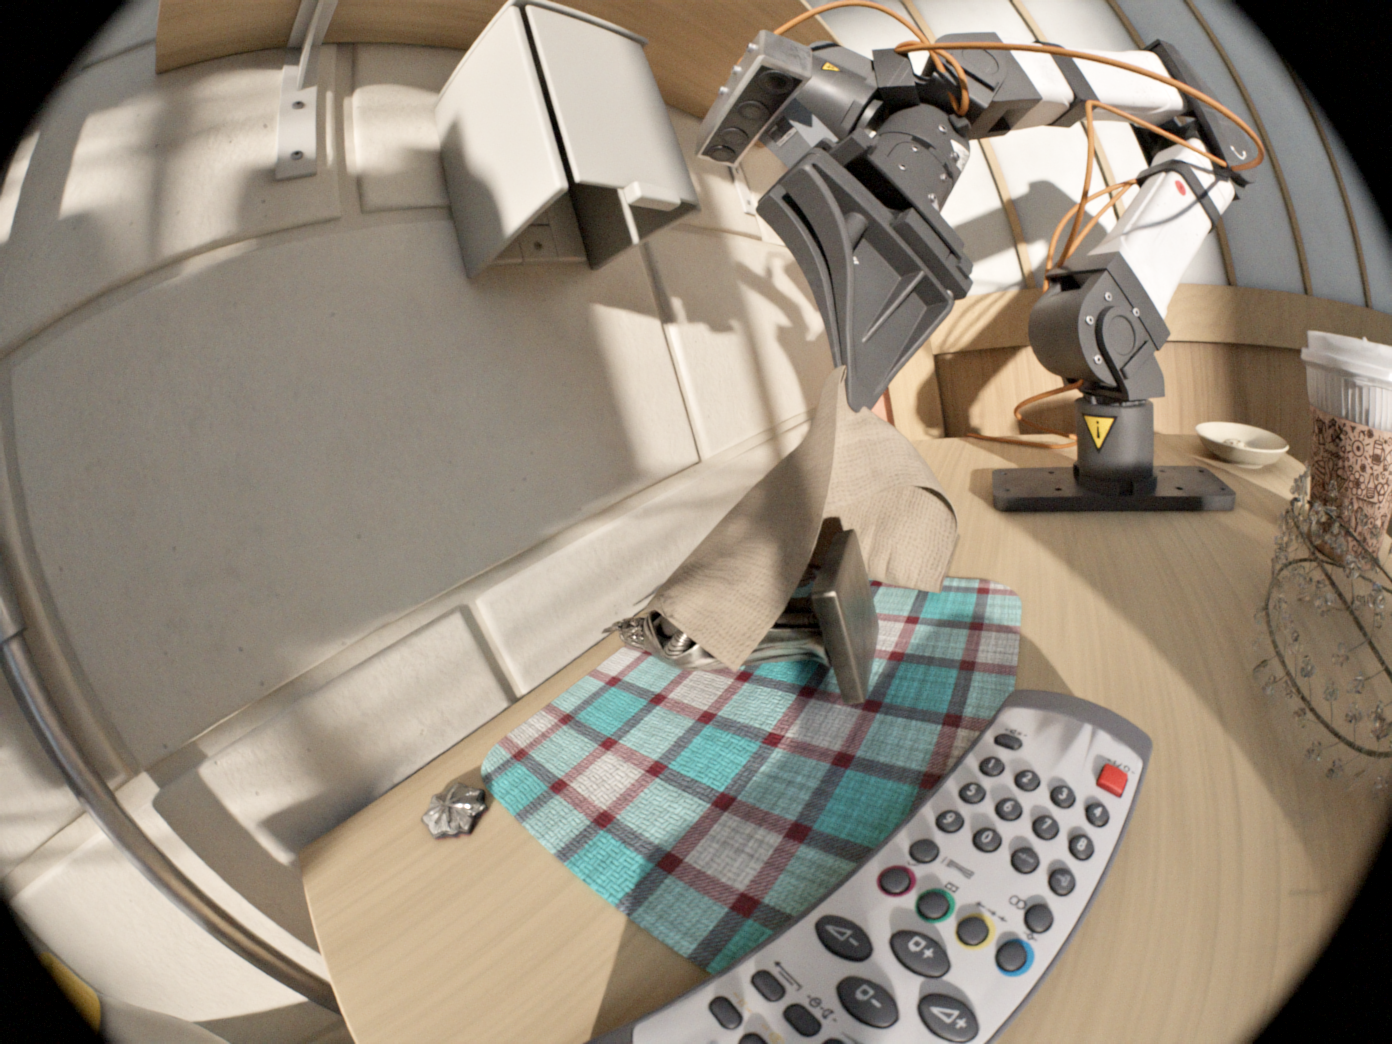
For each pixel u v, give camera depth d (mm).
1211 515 140
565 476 242
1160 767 64
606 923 89
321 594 147
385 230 151
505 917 92
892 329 184
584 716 183
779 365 415
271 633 129
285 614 134
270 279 115
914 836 76
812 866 93
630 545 279
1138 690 92
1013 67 103
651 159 155
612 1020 60
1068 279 189
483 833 127
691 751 149
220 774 99
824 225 159
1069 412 396
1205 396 249
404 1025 50
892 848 76
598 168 134
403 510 176
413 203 159
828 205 148
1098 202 251
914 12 226
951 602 184
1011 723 93
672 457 305
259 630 125
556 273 228
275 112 82
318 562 147
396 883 103
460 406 194
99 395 60
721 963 72
